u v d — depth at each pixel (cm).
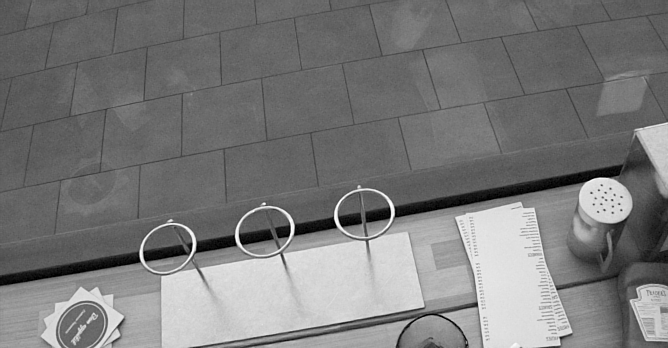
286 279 95.4
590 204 85.9
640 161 86.1
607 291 89.5
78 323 94.1
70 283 98.8
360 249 97.0
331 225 100.4
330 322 91.1
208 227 100.2
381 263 95.4
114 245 100.0
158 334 92.7
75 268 99.9
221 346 90.8
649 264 84.9
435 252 95.9
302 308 92.6
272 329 91.3
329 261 96.4
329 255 97.0
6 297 98.4
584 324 87.2
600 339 85.8
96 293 96.9
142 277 98.2
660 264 84.8
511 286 91.0
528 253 93.6
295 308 92.8
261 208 83.8
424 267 94.7
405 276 93.9
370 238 79.9
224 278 96.5
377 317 91.1
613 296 89.0
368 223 99.7
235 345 90.8
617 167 99.5
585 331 86.6
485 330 87.8
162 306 94.8
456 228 97.7
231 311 93.4
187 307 94.4
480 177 100.4
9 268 99.5
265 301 93.8
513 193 100.8
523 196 99.6
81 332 93.2
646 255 89.9
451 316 90.0
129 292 97.0
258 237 100.2
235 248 99.5
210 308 94.0
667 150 83.5
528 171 100.2
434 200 99.2
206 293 95.4
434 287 92.8
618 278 87.0
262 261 97.5
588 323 87.2
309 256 97.2
